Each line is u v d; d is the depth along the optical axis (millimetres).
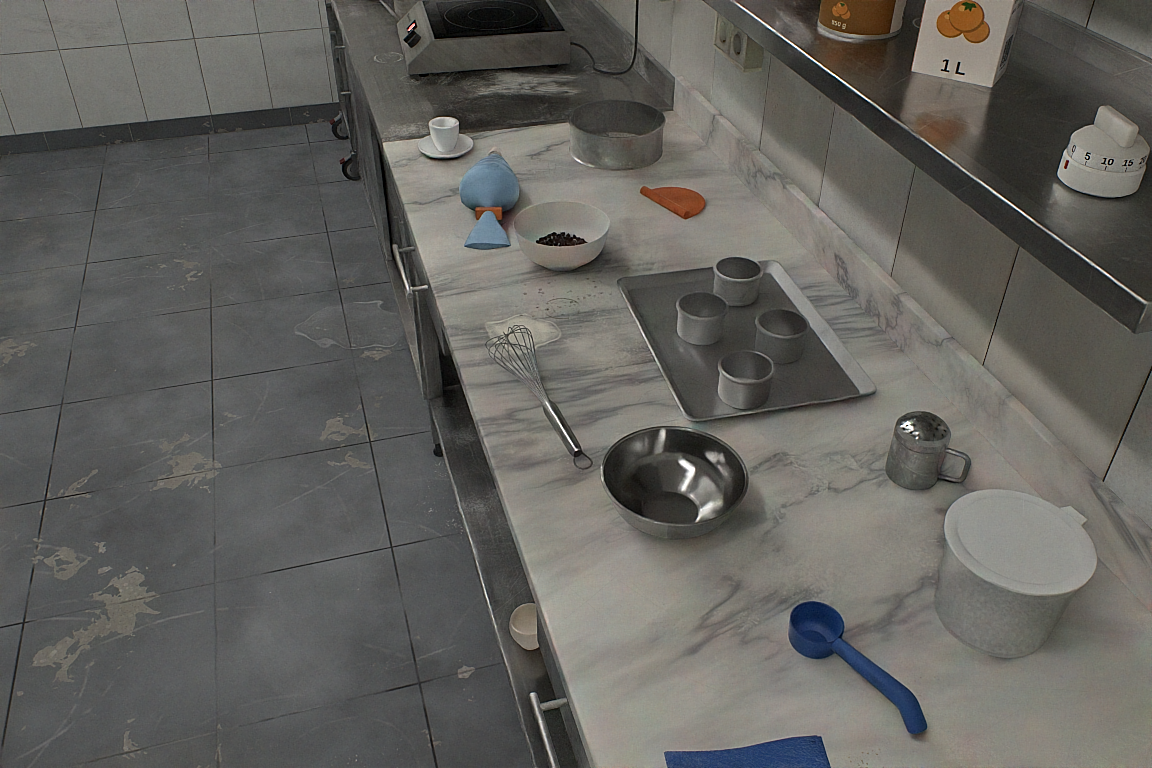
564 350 1594
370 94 2435
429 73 2550
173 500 2575
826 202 1817
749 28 1300
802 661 1123
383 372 3019
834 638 1139
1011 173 923
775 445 1416
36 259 3524
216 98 4299
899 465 1333
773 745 1026
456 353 1585
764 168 1962
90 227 3711
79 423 2815
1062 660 1127
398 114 2339
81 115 4182
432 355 2519
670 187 2040
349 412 2866
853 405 1490
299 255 3563
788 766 1009
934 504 1325
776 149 1971
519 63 2545
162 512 2541
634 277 1738
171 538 2470
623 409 1477
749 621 1167
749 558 1244
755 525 1291
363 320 3240
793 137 1895
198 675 2153
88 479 2635
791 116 1889
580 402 1489
